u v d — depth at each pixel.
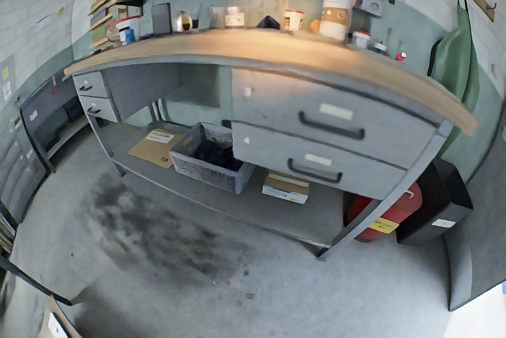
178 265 0.726
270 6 0.598
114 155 0.981
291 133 0.368
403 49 0.504
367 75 0.207
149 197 1.001
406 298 0.553
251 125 0.392
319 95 0.291
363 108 0.274
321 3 0.521
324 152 0.369
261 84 0.316
